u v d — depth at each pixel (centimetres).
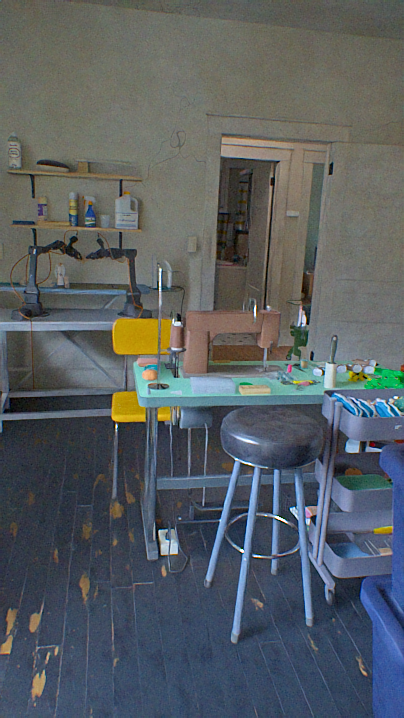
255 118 400.9
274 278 595.5
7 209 389.8
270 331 231.1
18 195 388.7
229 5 356.0
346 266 439.8
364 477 204.4
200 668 170.0
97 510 257.7
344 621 193.0
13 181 385.6
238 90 396.5
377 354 460.8
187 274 426.1
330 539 222.6
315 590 208.6
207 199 411.6
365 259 438.9
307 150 563.9
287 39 393.2
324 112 411.8
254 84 397.4
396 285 444.5
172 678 165.8
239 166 778.9
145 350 289.2
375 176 422.0
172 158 400.8
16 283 384.0
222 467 308.4
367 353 460.3
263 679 167.0
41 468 297.2
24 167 384.5
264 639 183.0
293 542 239.3
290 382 225.5
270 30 389.5
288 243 589.6
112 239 408.6
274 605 199.4
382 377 225.1
